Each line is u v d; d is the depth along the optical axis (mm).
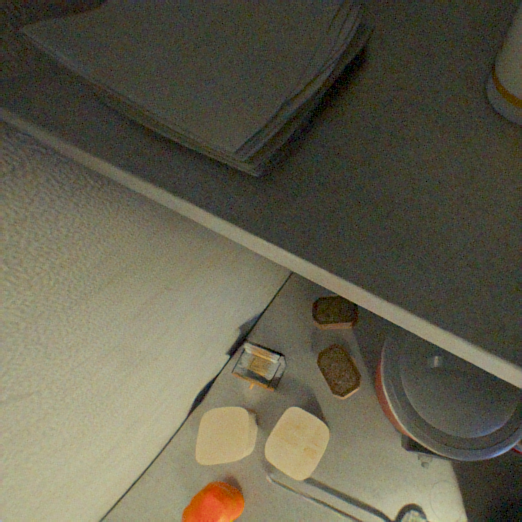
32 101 229
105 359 389
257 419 622
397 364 456
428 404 428
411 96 252
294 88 222
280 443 551
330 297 693
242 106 211
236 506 534
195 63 222
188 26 233
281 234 194
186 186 210
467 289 179
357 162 221
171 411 569
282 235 194
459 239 193
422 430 419
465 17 288
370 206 204
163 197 219
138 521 566
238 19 244
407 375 446
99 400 417
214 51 229
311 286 749
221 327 591
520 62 215
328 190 210
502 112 244
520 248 191
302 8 252
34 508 456
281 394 643
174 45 226
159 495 575
